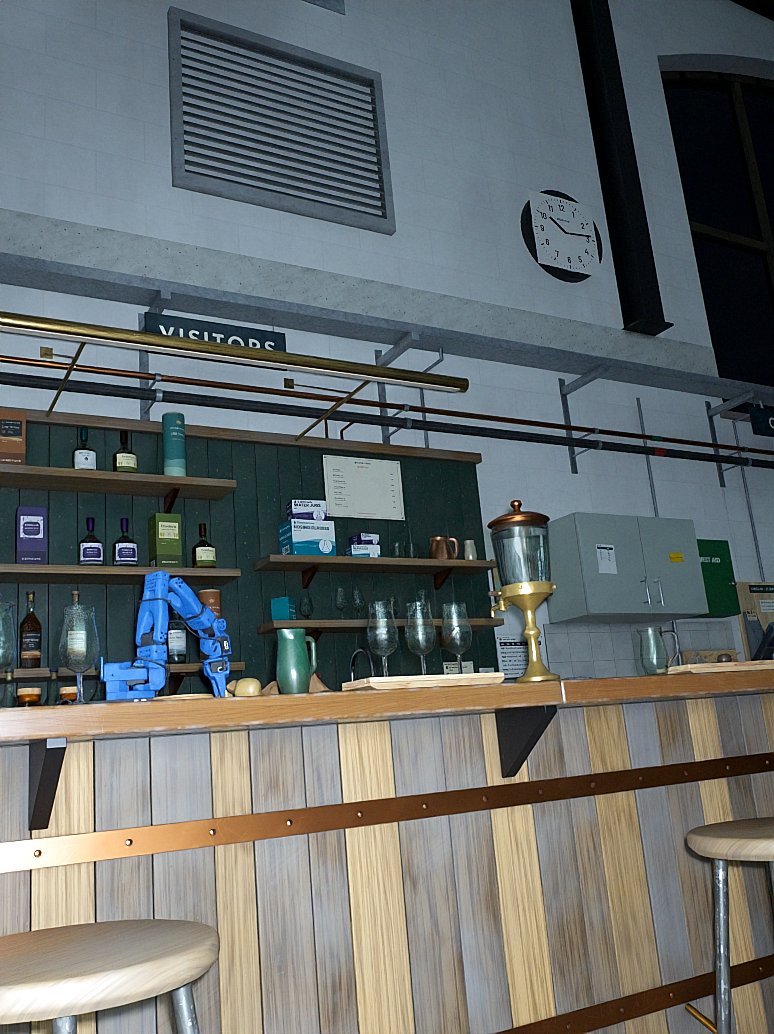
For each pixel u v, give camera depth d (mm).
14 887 1372
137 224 4174
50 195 4003
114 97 4285
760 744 2218
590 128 5956
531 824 1845
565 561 4645
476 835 1778
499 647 4544
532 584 2015
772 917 2097
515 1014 1720
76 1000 798
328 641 4085
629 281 5695
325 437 4340
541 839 1846
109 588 3675
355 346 4593
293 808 1614
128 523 3642
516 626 4634
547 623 4735
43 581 3510
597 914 1868
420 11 5456
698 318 5994
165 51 4491
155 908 1461
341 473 4327
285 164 4672
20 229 3849
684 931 1961
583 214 5619
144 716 1328
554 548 4725
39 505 3625
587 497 5100
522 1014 1728
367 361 4605
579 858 1882
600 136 5966
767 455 5979
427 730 1783
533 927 1787
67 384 3584
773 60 7331
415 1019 1623
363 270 4741
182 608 1844
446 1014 1652
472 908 1733
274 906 1553
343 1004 1568
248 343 3977
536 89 5792
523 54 5819
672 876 1984
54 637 3525
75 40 4261
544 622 4728
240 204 4475
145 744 1518
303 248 4592
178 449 3812
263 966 1519
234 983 1491
